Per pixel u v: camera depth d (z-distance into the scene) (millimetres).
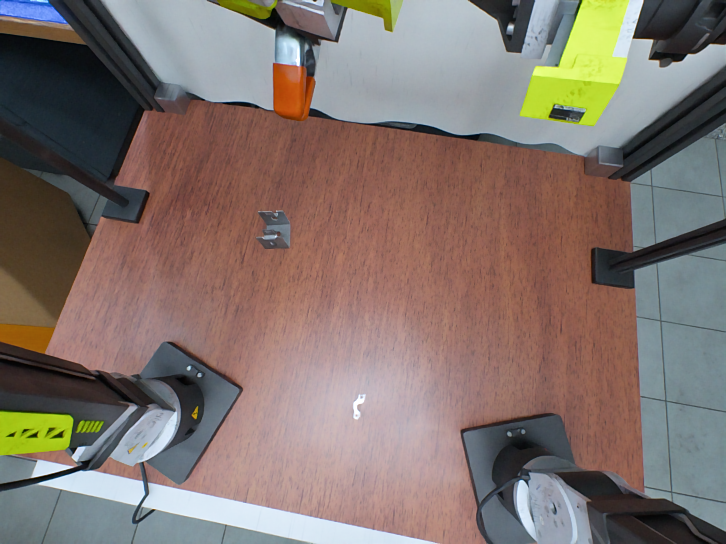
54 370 238
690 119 406
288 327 481
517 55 414
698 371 1157
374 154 556
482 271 501
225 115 579
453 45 420
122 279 501
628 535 219
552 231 518
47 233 1029
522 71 440
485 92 472
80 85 1108
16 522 1048
